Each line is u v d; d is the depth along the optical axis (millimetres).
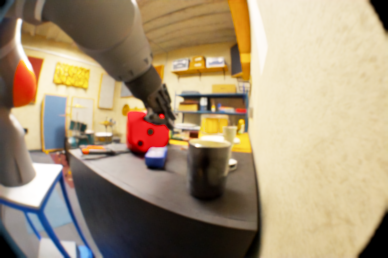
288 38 107
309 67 74
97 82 3718
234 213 159
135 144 456
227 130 657
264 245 105
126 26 140
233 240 126
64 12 76
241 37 784
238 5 484
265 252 89
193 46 3382
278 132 190
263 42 283
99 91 3773
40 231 328
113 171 280
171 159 435
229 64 2976
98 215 279
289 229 67
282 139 163
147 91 255
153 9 1948
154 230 182
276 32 150
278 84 190
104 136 2330
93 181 268
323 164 52
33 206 137
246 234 120
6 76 105
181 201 195
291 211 79
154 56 3957
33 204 140
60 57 2338
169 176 296
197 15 2146
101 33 124
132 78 235
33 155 1647
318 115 66
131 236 214
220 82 3076
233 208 172
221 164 202
